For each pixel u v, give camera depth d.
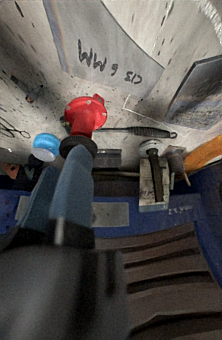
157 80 0.126
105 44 0.099
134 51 0.103
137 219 0.369
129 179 0.651
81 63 0.110
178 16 0.096
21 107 0.163
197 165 0.449
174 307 0.294
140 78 0.124
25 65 0.119
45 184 0.073
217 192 0.393
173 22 0.098
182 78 0.129
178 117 0.183
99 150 0.334
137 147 0.329
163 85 0.136
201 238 0.381
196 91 0.137
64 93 0.147
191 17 0.098
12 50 0.112
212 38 0.109
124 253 0.330
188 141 0.276
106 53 0.103
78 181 0.052
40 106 0.164
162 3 0.091
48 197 0.071
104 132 0.263
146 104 0.176
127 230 0.348
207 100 0.149
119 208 0.369
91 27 0.093
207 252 0.363
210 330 0.305
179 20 0.098
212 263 0.352
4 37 0.107
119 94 0.158
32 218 0.052
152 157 0.292
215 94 0.143
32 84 0.133
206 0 0.095
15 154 0.319
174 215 0.399
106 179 0.643
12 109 0.167
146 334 0.275
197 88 0.133
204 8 0.097
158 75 0.121
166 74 0.124
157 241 0.365
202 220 0.416
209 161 0.401
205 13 0.098
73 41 0.099
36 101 0.154
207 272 0.358
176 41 0.105
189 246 0.373
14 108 0.165
